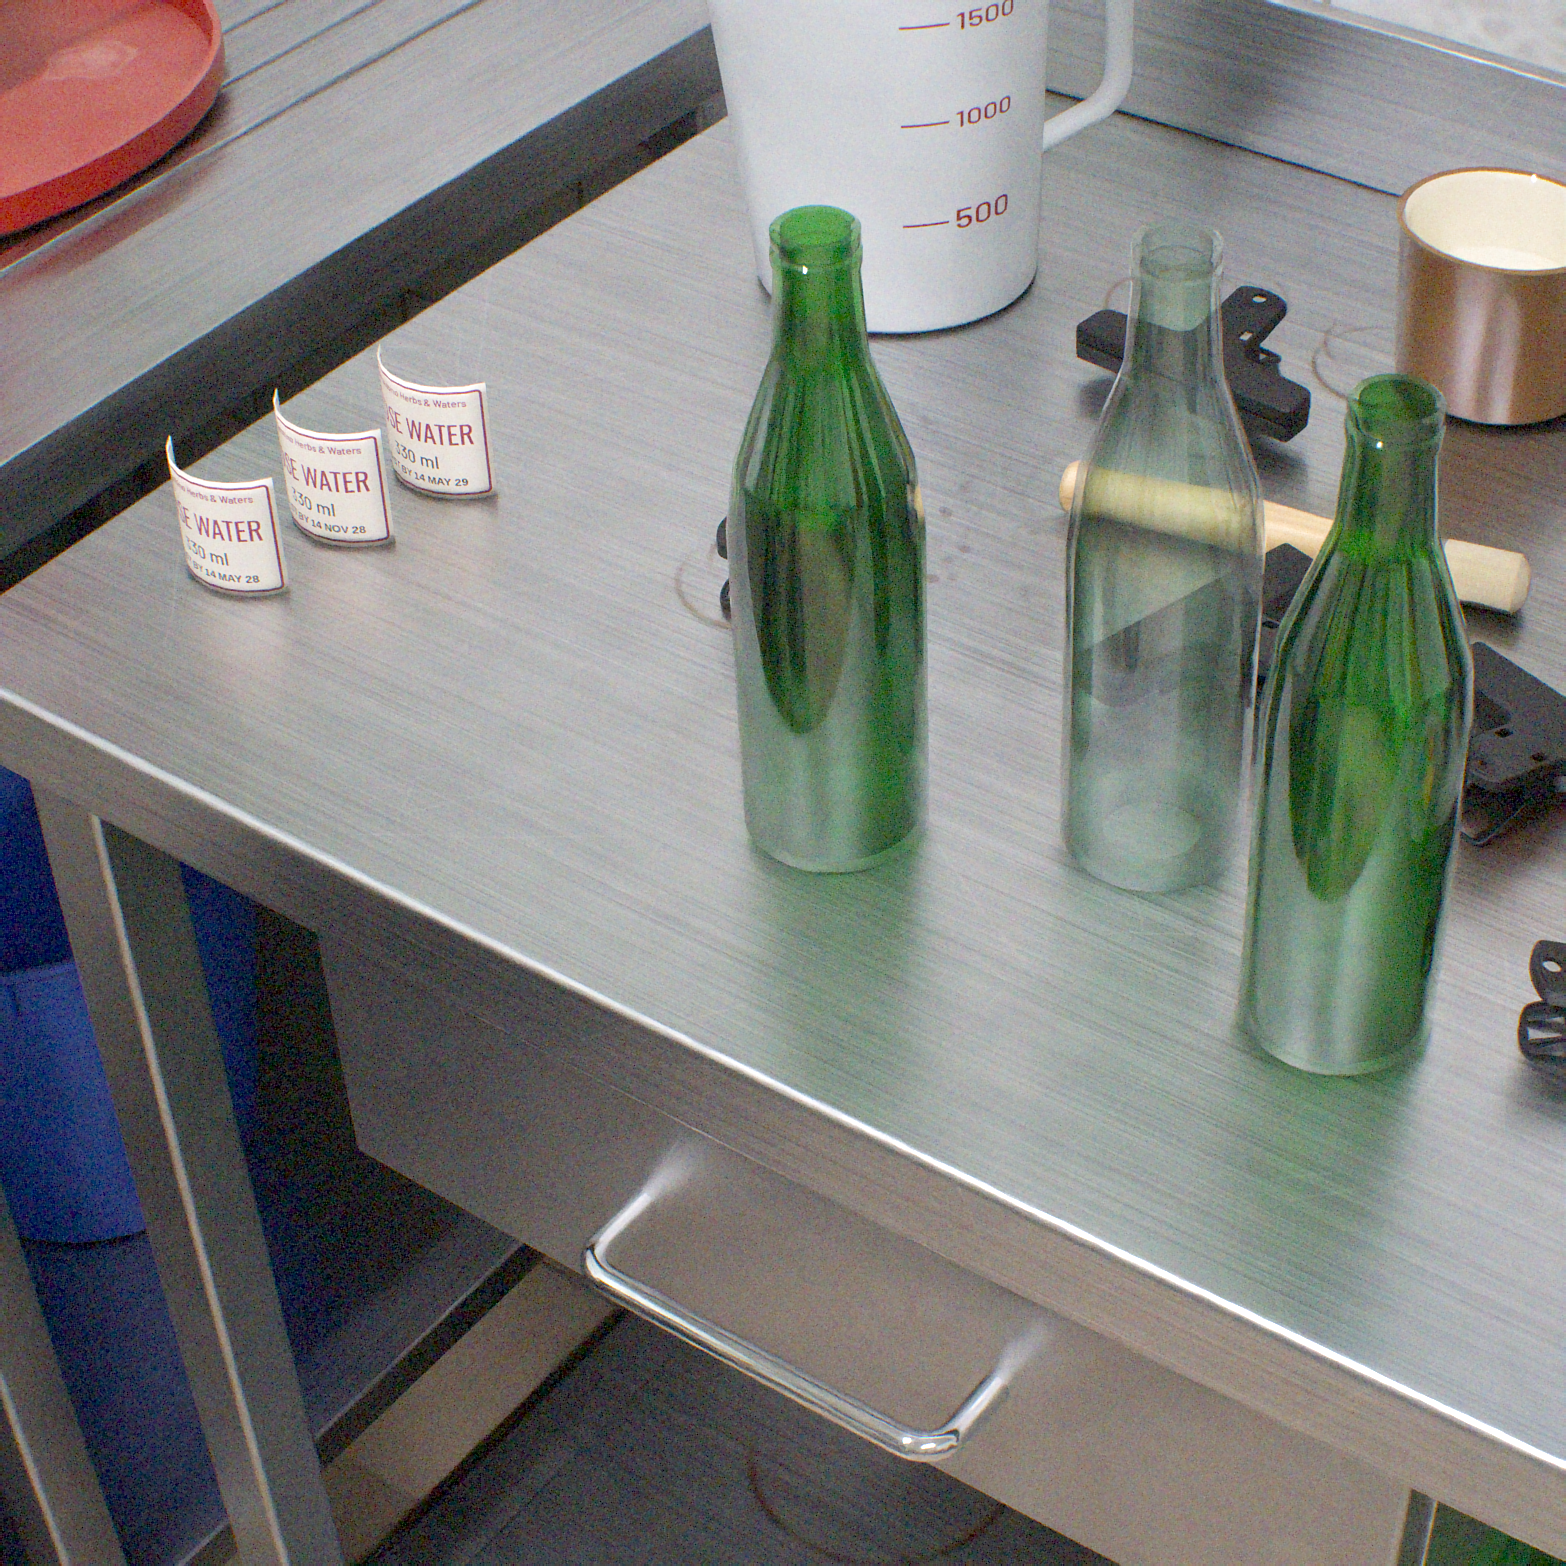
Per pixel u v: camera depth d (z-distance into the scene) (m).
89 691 1.061
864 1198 0.901
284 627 1.086
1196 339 1.171
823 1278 0.958
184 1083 1.219
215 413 1.236
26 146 1.341
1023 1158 0.871
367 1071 1.066
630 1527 1.576
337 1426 1.642
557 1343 1.935
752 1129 0.918
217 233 1.277
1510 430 1.157
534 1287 1.973
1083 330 1.180
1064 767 1.007
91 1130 1.666
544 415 1.188
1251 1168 0.864
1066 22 1.362
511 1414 1.891
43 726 1.055
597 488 1.146
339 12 1.450
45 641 1.086
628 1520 1.580
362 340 1.840
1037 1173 0.867
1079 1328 0.889
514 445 1.172
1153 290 1.246
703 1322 0.952
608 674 1.056
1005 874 0.967
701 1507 1.585
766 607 1.083
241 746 1.033
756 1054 0.909
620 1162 0.995
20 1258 1.360
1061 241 1.281
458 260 1.744
